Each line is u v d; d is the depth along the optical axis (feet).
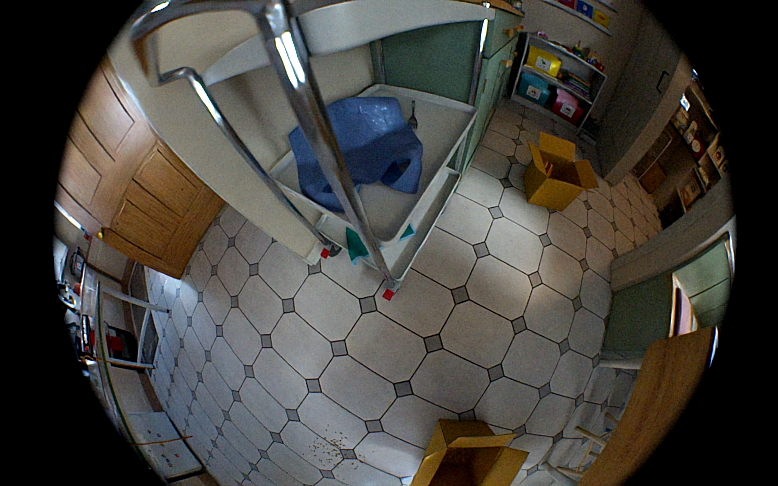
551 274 2.533
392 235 1.202
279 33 0.176
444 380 2.100
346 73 1.660
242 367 2.200
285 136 1.519
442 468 1.311
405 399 2.023
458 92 1.701
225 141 1.029
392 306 2.595
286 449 1.547
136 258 1.633
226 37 0.523
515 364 2.056
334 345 2.400
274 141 1.443
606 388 1.362
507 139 3.844
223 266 3.021
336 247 2.777
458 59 1.367
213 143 0.945
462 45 1.214
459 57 1.343
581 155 3.622
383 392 2.085
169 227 2.438
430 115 1.706
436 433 1.629
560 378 1.787
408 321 2.493
